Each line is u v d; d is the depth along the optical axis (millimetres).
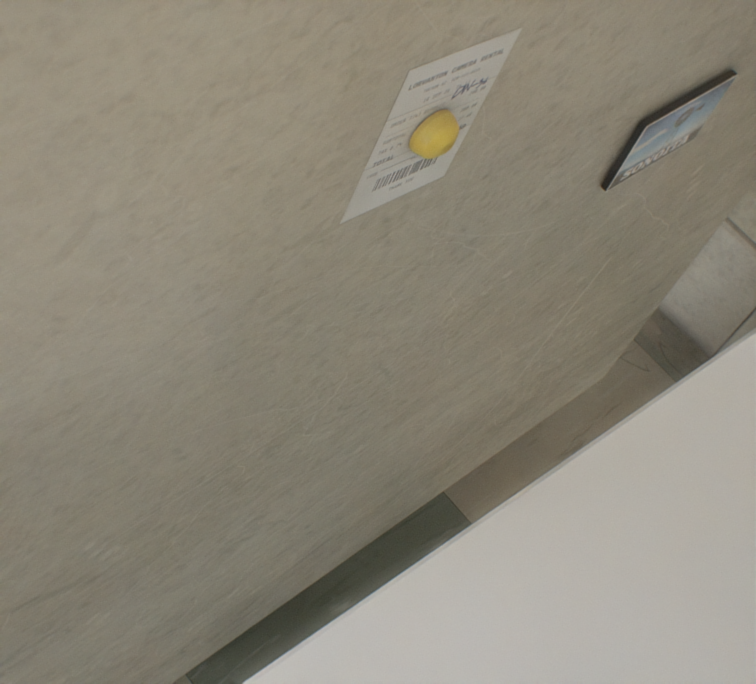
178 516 624
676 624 341
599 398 1313
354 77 392
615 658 331
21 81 287
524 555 342
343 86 391
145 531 607
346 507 868
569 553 345
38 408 424
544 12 449
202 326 462
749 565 356
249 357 519
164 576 693
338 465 761
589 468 361
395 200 493
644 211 780
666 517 358
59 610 613
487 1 412
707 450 374
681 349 1373
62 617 626
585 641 332
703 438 376
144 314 422
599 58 522
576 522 351
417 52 407
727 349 398
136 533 600
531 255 685
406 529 1181
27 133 303
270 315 499
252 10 326
